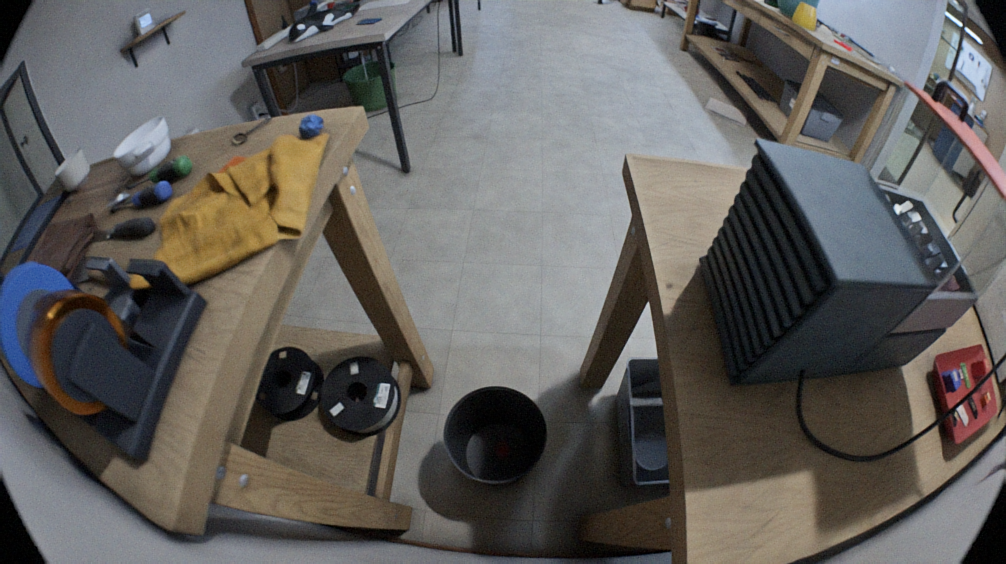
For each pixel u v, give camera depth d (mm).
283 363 914
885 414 287
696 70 2850
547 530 890
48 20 321
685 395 340
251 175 403
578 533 880
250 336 305
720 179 554
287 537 428
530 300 1375
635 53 3023
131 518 155
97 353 165
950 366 293
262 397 914
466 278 1444
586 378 1081
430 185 1799
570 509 926
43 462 103
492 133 2082
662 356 392
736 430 312
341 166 475
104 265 245
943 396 256
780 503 257
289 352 936
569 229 1593
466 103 2335
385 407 848
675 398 341
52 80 481
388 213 1685
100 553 69
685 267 441
